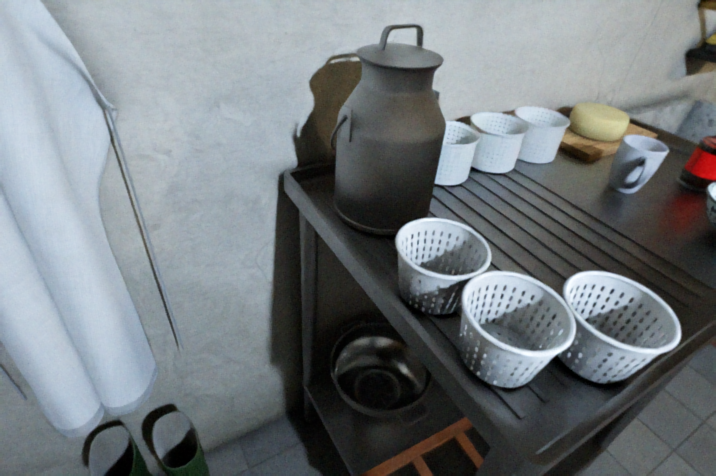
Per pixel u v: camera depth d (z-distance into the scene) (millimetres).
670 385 1509
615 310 528
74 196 521
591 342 450
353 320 1208
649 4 1080
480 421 431
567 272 646
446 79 871
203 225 769
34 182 474
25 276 517
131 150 628
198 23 577
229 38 609
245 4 594
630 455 1293
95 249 561
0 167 460
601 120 989
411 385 1104
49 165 481
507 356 424
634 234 743
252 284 920
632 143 859
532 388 474
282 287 976
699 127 1472
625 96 1278
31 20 464
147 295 794
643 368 510
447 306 565
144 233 717
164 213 715
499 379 460
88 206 617
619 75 1195
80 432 637
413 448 1032
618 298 522
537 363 429
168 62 585
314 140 788
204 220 764
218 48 609
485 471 489
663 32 1187
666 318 472
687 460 1292
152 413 991
